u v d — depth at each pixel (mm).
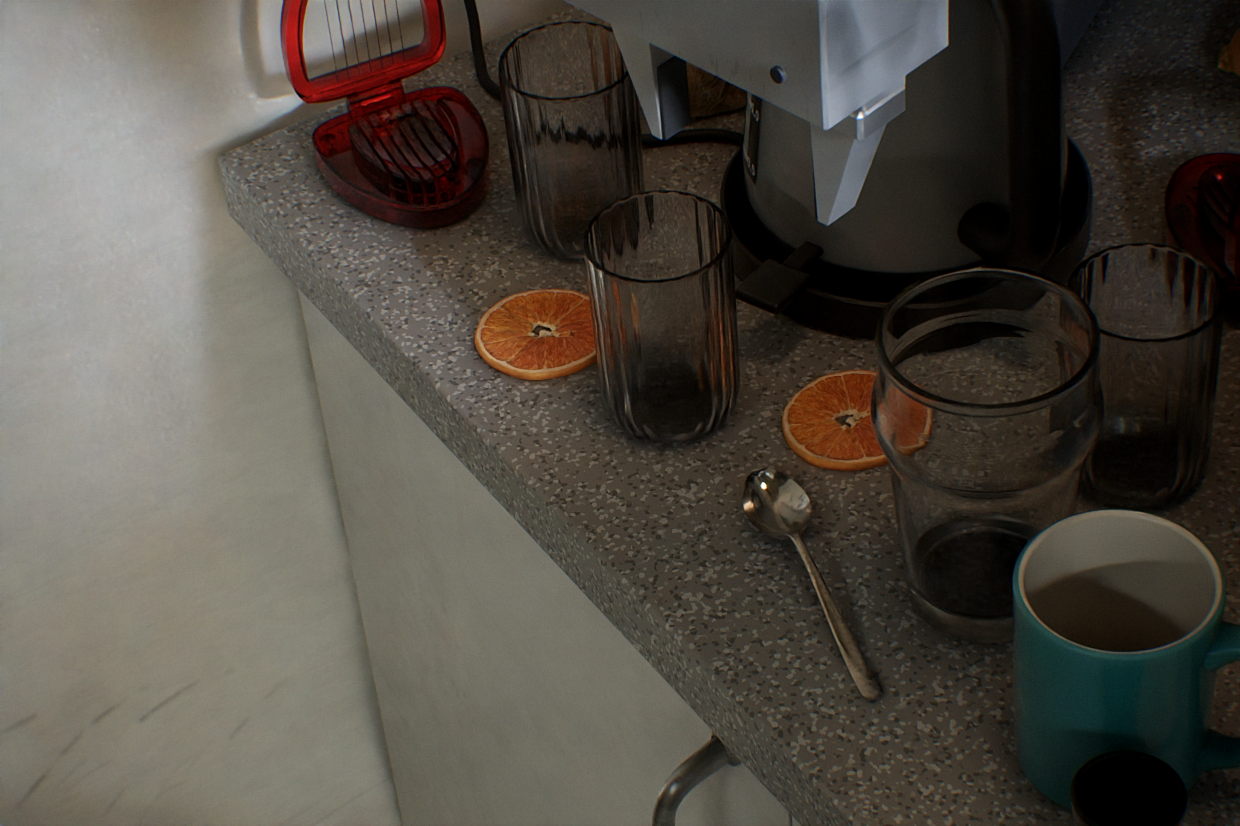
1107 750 1076
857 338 1335
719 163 1446
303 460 1681
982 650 1180
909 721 1153
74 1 1423
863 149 978
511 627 1487
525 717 1531
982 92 1269
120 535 1632
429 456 1485
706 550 1236
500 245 1409
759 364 1326
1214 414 1277
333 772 1845
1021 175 1223
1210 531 1222
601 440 1295
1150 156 1423
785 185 1321
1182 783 1040
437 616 1594
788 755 1147
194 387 1603
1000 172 1297
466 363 1343
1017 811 1114
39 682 1658
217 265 1565
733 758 1277
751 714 1164
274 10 1494
